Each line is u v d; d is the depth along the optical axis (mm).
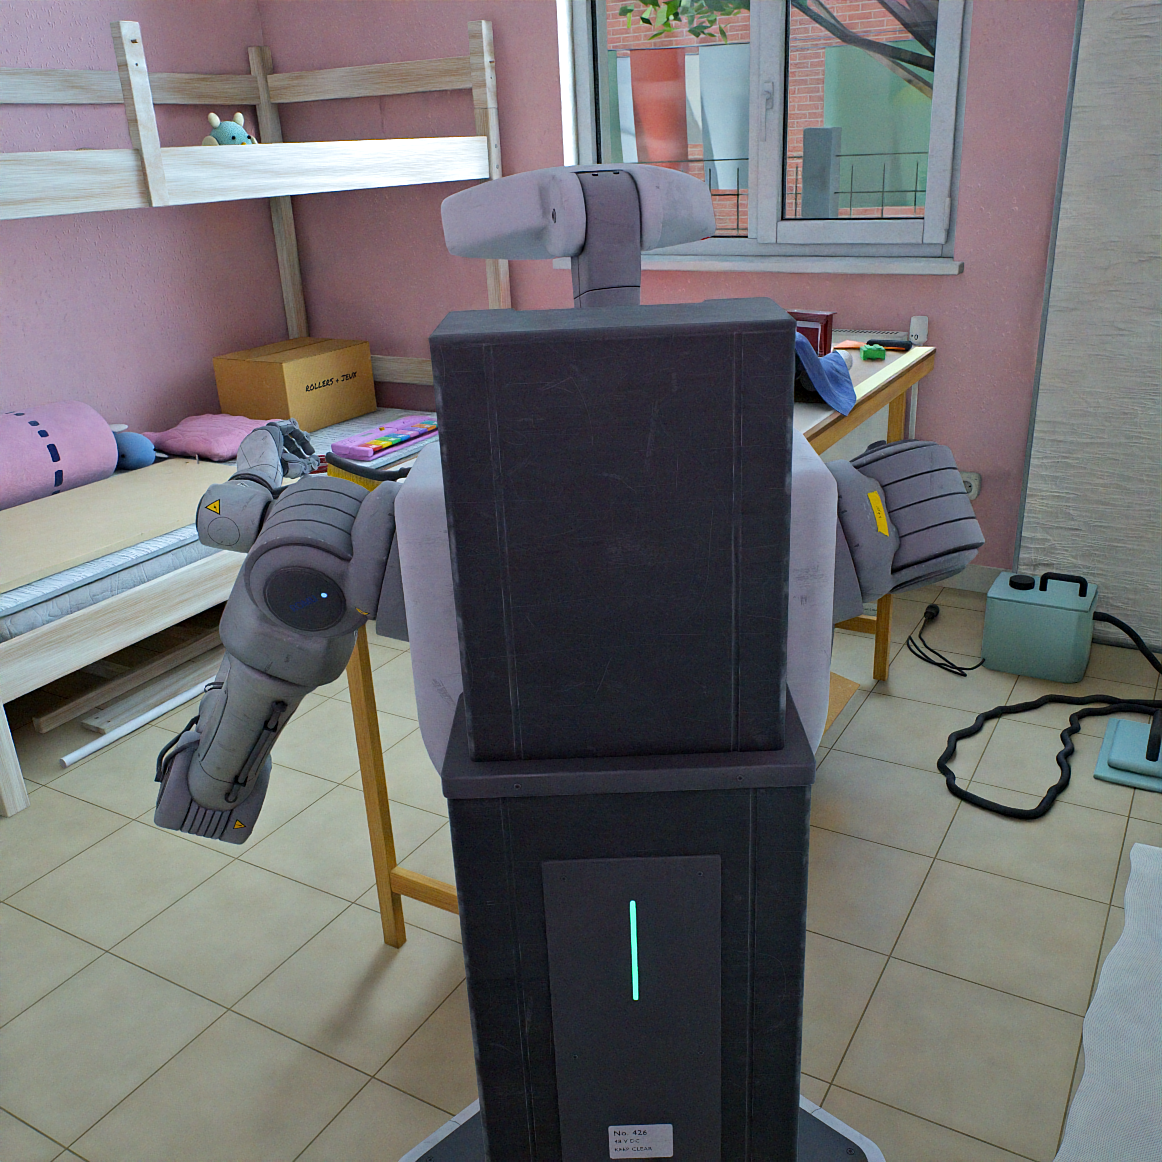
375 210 3845
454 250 803
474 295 3760
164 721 2703
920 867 2039
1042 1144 1476
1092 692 2630
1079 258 2639
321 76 3659
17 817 2332
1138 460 2696
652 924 725
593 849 705
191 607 2684
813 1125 1212
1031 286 2879
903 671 2775
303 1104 1594
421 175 3172
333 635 892
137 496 2962
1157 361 2615
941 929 1879
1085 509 2787
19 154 2145
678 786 685
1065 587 2726
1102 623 2844
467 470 627
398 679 2860
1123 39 2473
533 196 779
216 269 3812
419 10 3492
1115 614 2823
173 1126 1568
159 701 2773
